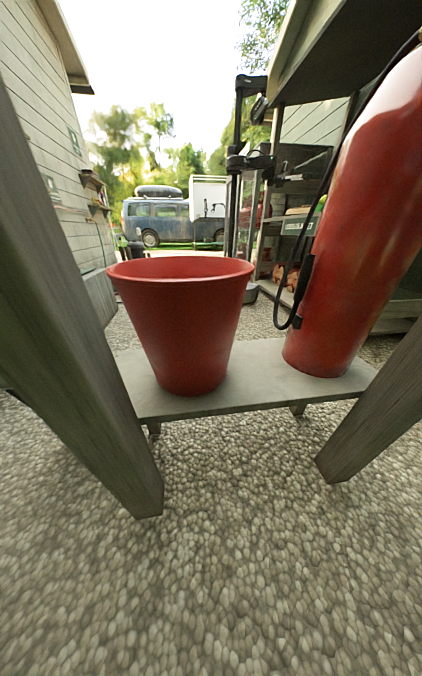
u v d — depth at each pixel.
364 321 0.326
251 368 0.440
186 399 0.360
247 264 0.303
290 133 2.251
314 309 0.352
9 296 0.122
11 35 1.414
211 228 6.613
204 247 6.831
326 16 1.627
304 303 0.371
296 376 0.416
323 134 1.764
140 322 0.261
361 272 0.283
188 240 6.750
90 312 0.189
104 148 28.536
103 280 1.357
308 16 1.826
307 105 1.938
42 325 0.136
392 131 0.210
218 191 5.817
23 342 0.142
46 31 1.846
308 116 1.937
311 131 1.913
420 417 0.331
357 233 0.265
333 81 1.228
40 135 1.641
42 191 0.136
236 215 2.386
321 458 0.522
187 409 0.340
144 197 6.049
